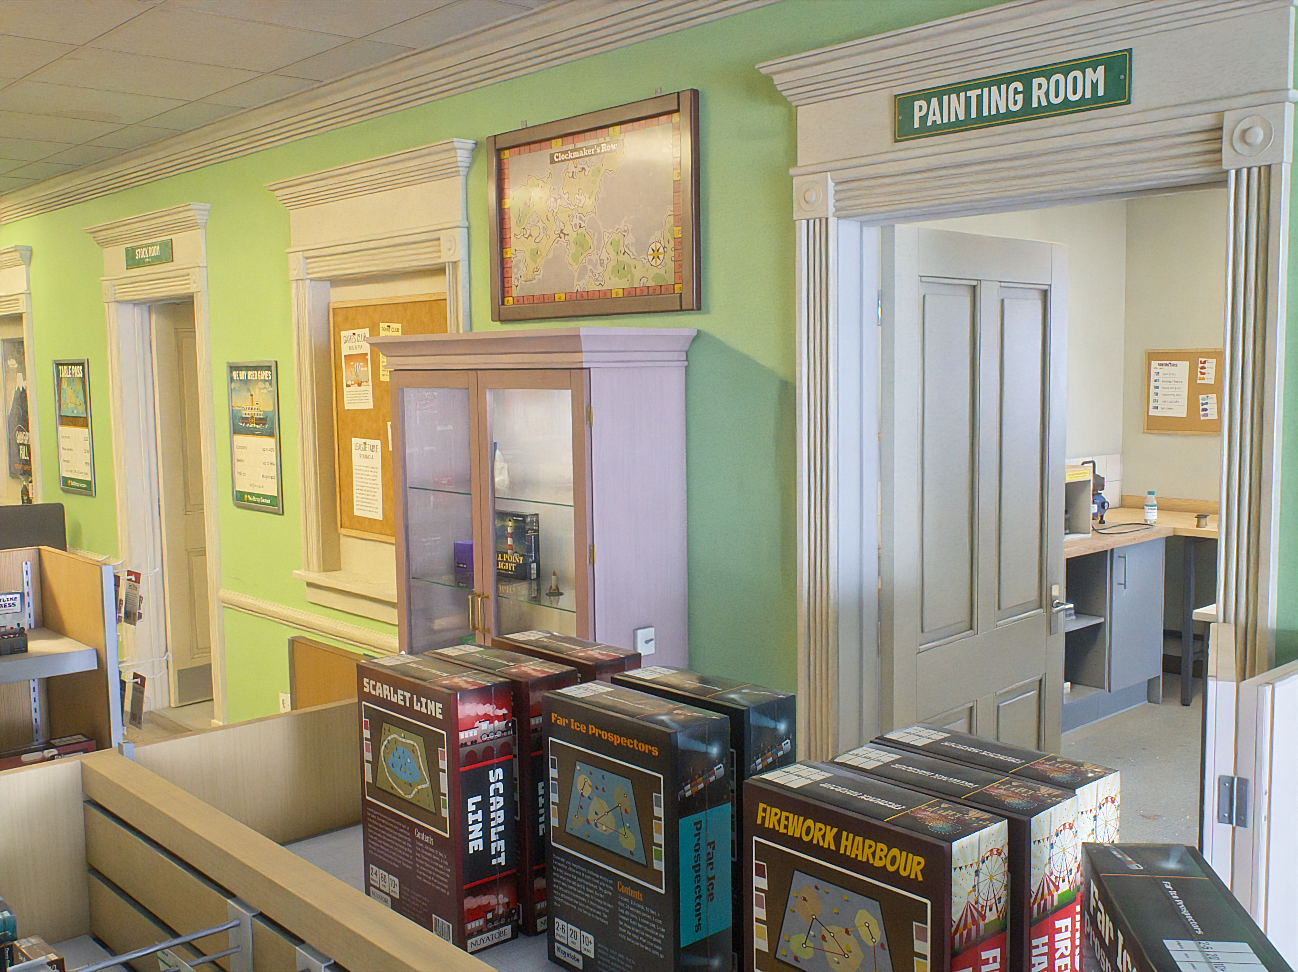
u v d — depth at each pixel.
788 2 3.121
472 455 3.620
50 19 3.694
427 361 3.745
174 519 6.656
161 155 5.752
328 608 5.063
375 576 4.935
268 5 3.585
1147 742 5.881
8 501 8.016
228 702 5.824
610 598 3.337
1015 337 3.604
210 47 4.035
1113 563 6.109
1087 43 2.536
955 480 3.413
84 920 1.385
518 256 3.968
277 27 3.818
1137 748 5.794
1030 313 3.659
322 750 1.564
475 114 4.098
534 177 3.880
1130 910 0.706
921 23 2.847
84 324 6.806
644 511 3.399
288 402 5.180
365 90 4.449
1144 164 2.479
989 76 2.704
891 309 3.157
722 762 1.105
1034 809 0.868
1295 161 2.294
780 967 0.924
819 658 3.184
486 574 3.613
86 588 2.801
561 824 1.185
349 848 1.510
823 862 0.885
